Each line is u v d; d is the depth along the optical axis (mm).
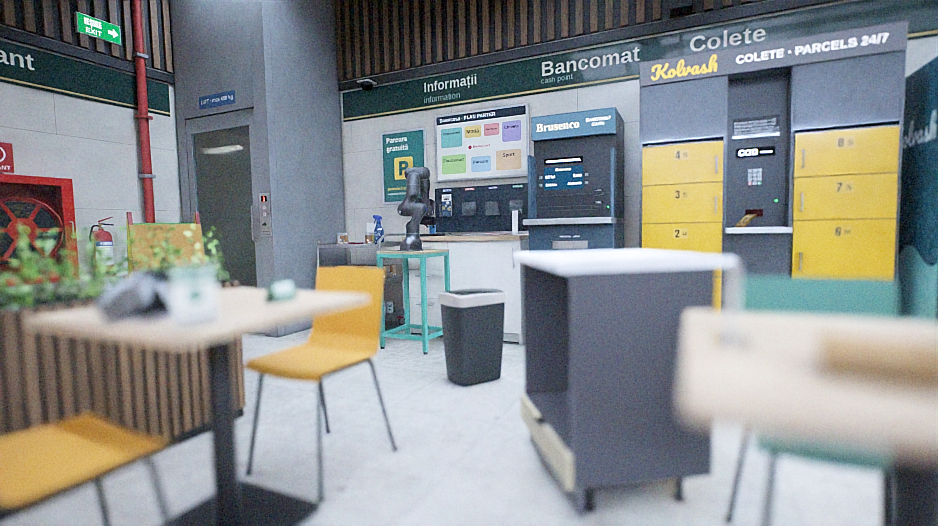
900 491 770
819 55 2757
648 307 1536
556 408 1945
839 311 1350
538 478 1801
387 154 4835
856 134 2711
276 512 1592
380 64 4768
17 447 1153
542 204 3638
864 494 1651
